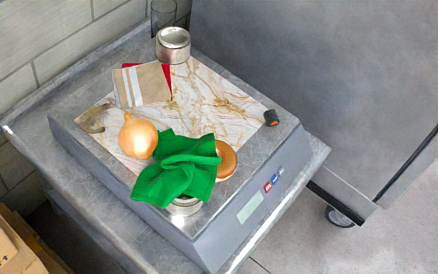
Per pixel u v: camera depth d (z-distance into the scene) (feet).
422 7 2.524
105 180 2.921
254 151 2.984
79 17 3.351
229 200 2.739
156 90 3.127
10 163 3.684
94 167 2.912
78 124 2.874
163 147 2.876
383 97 3.183
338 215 4.698
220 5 3.748
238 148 2.969
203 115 3.101
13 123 3.214
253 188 2.902
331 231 4.864
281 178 3.099
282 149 3.097
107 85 3.161
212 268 2.671
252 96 3.287
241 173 2.863
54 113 2.944
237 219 2.808
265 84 4.002
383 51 2.939
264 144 3.031
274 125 3.134
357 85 3.289
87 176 3.051
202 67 3.388
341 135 3.739
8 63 2.983
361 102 3.364
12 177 3.825
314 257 4.642
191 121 3.054
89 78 3.610
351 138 3.678
